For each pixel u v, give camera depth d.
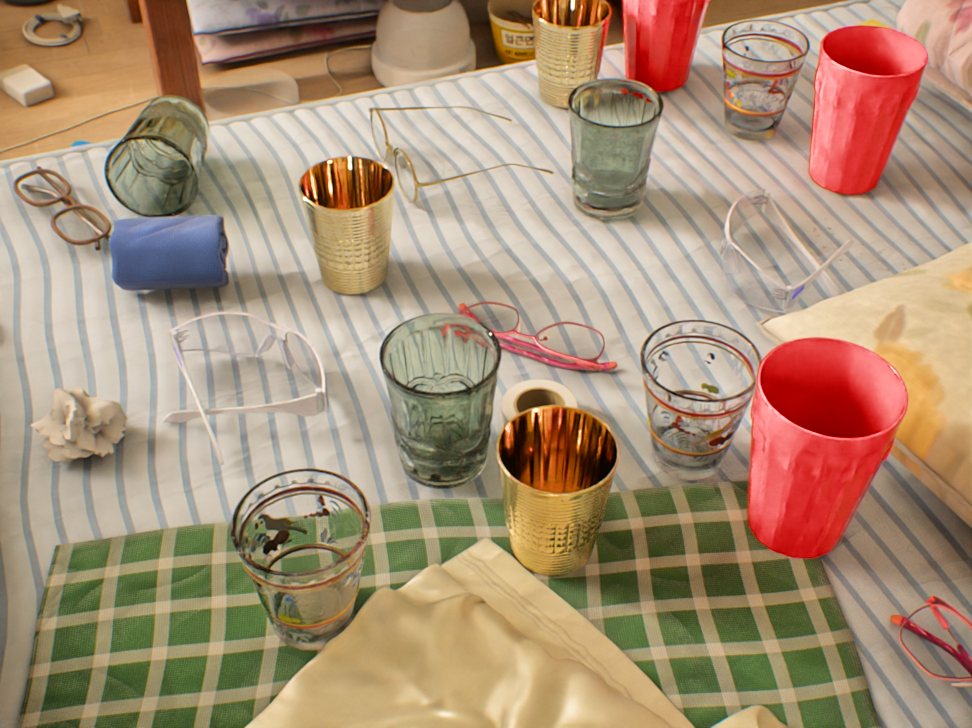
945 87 1.192
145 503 0.833
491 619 0.733
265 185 1.111
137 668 0.735
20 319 0.974
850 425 0.792
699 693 0.724
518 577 0.783
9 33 2.437
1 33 2.437
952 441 0.782
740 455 0.869
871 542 0.811
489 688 0.710
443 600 0.742
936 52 1.125
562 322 0.944
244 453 0.869
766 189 1.110
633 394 0.913
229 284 1.006
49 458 0.864
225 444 0.873
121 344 0.953
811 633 0.755
